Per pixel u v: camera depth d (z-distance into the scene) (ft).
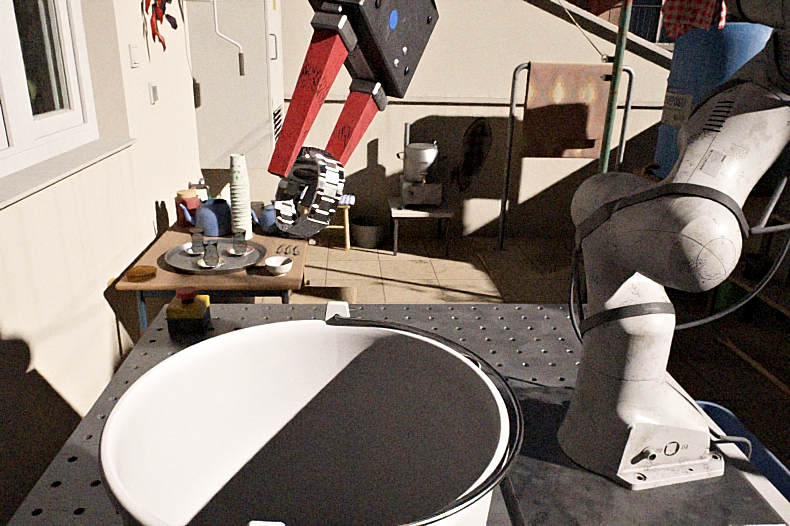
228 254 7.414
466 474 1.824
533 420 3.079
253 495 2.120
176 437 1.819
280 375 2.053
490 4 12.746
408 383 2.006
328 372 2.084
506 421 1.523
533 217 14.446
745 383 8.447
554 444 2.898
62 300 5.639
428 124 13.511
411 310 4.369
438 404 1.932
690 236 2.132
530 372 3.587
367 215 14.138
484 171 13.973
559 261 13.003
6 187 4.927
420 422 2.006
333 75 1.379
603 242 2.544
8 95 5.393
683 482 2.668
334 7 1.341
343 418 2.131
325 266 12.354
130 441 1.583
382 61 1.496
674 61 10.810
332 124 13.363
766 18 2.347
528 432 2.983
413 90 13.241
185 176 9.943
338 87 13.107
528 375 3.554
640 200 2.354
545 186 14.201
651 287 2.631
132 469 1.586
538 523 2.418
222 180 12.903
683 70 10.545
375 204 14.060
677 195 2.252
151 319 8.207
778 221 9.732
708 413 6.325
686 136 2.410
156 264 7.066
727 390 8.261
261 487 2.132
